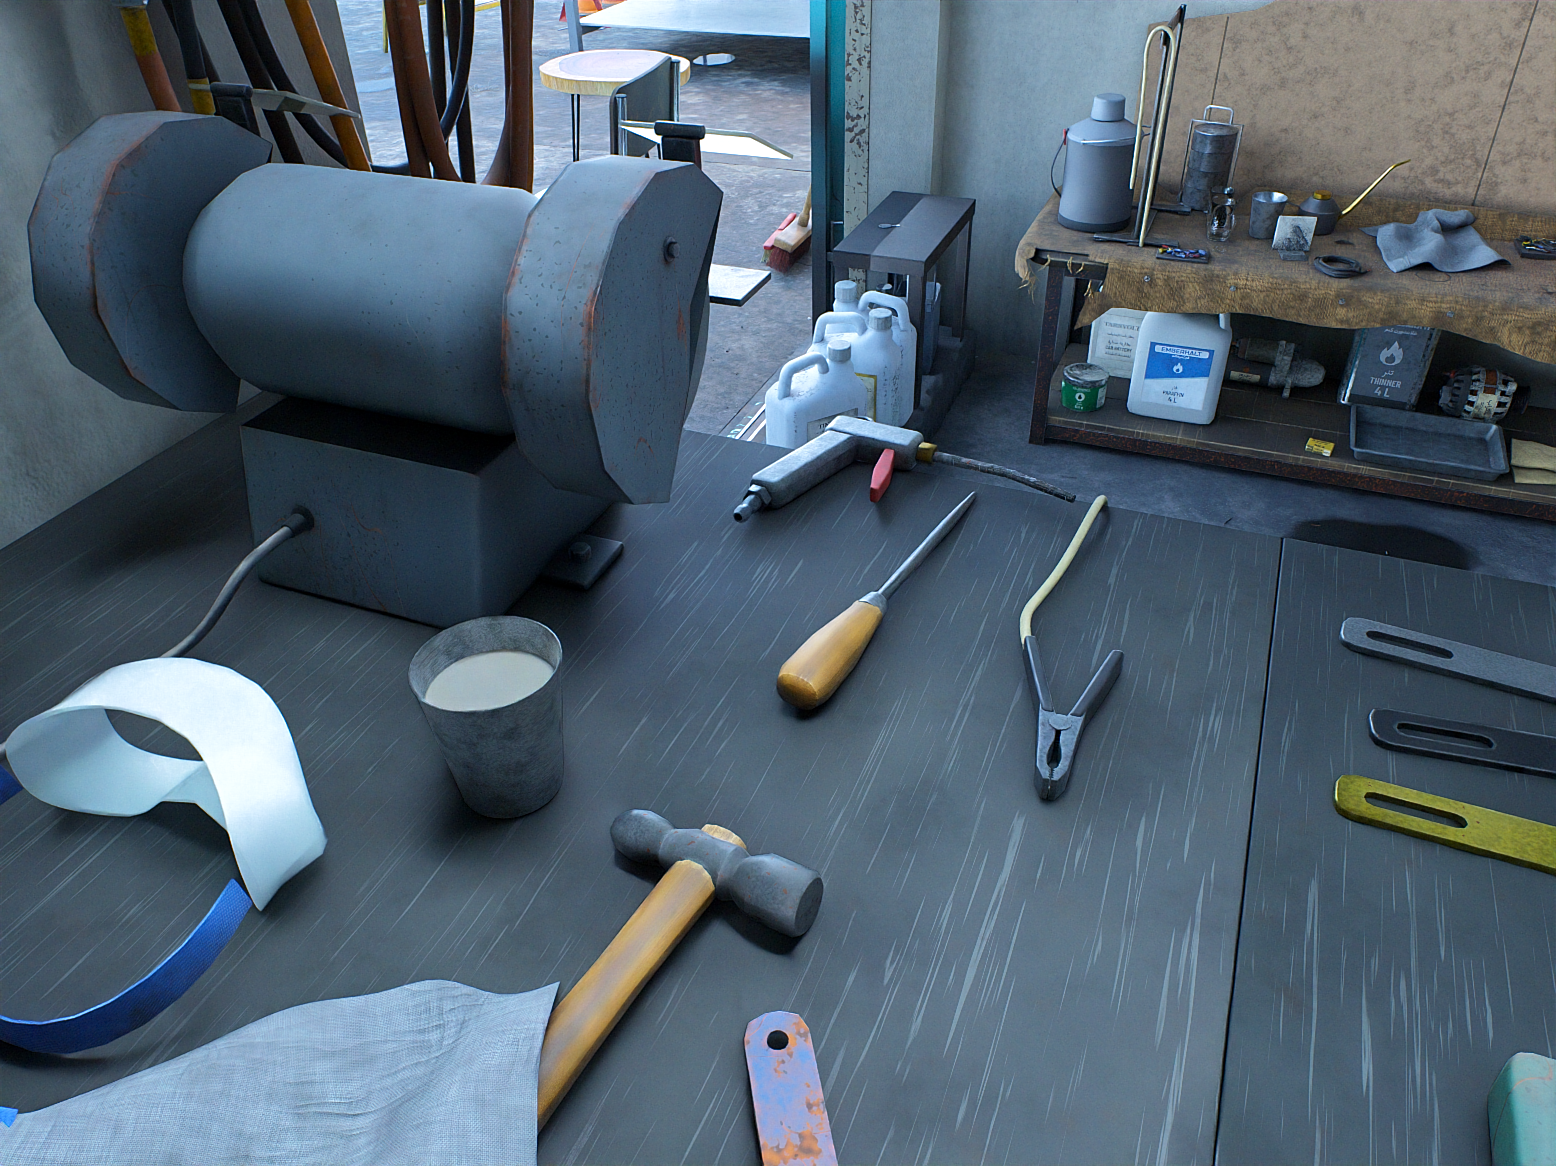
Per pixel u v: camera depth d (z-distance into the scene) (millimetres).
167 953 508
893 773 585
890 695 632
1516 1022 465
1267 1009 472
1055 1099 444
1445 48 2340
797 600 704
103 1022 459
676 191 583
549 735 547
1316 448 2497
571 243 543
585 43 6455
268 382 672
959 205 2705
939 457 812
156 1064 465
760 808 568
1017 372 3024
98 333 659
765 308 3405
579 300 535
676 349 620
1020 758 591
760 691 637
